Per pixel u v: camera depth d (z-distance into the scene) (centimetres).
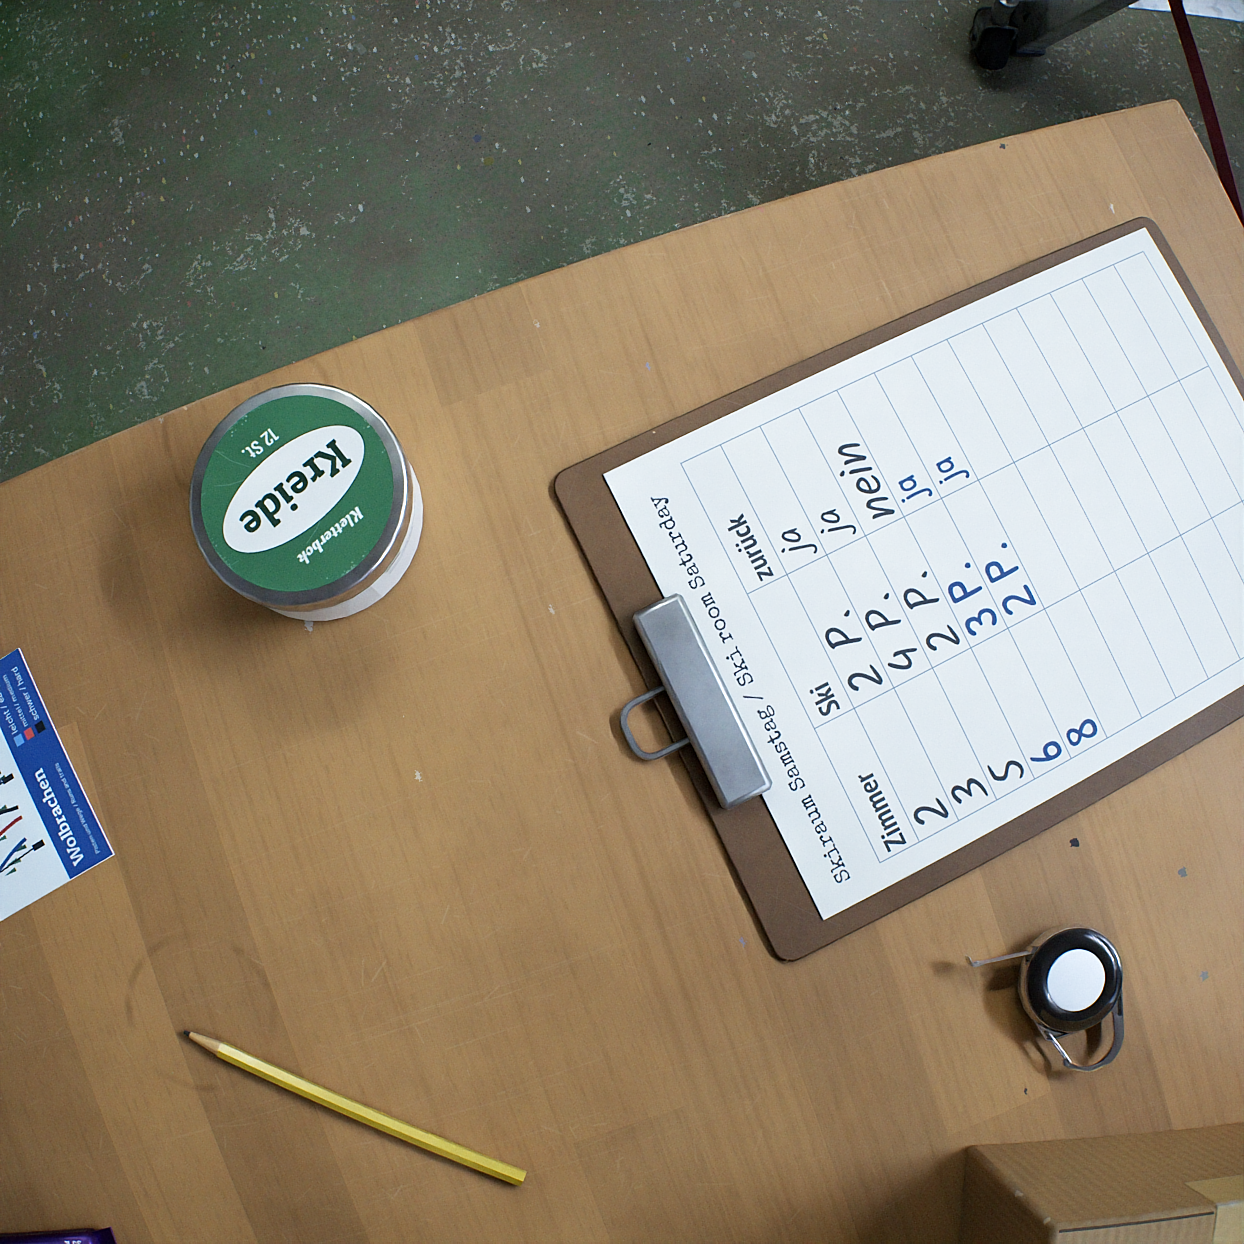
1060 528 58.2
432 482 59.0
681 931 56.5
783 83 142.7
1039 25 131.2
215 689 57.9
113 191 141.6
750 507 58.4
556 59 143.2
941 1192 54.8
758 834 56.7
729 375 59.6
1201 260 60.3
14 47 144.8
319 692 57.8
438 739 57.5
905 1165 55.0
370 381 59.6
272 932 56.5
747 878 56.4
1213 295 60.1
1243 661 57.4
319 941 56.4
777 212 60.6
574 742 57.5
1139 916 56.4
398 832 57.0
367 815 57.1
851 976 56.2
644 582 58.1
